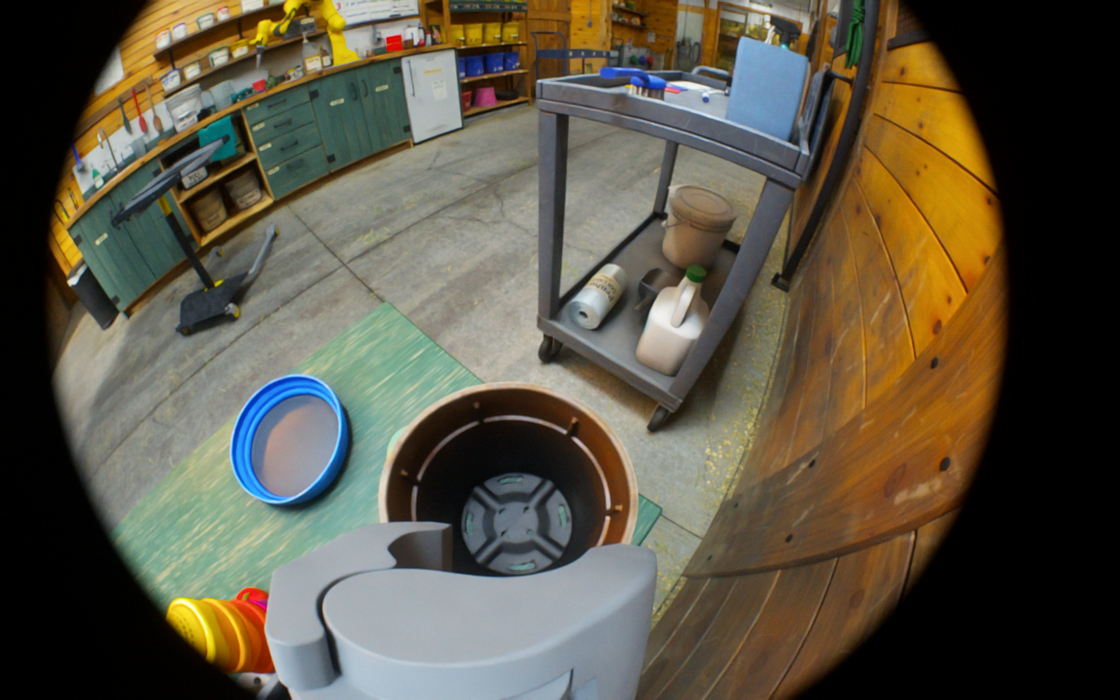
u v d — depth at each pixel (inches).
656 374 32.68
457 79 106.00
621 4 220.48
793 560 10.85
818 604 6.86
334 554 2.52
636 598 2.34
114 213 36.85
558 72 168.99
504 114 136.92
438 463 9.57
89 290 37.94
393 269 57.68
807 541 10.84
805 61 10.83
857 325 19.72
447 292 53.01
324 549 2.56
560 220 28.38
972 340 5.06
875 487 8.22
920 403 7.70
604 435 8.31
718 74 36.92
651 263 45.71
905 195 15.24
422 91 97.37
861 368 16.35
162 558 6.56
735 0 261.10
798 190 69.04
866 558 6.21
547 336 40.18
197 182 59.14
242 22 52.24
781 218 14.95
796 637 6.24
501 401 9.68
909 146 14.49
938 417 5.99
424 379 16.60
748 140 13.92
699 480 30.61
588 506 9.70
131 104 36.19
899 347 12.14
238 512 10.22
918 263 12.05
